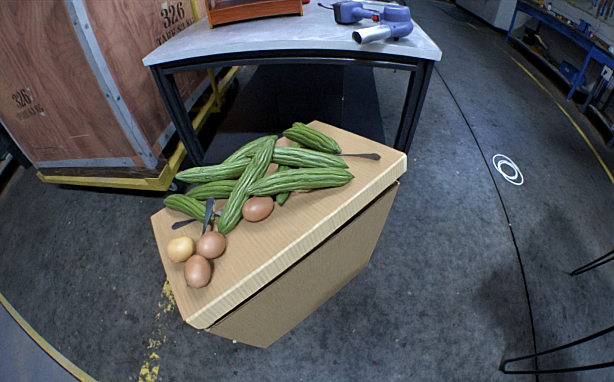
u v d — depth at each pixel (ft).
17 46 1.258
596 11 4.332
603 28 4.345
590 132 5.231
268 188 1.314
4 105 1.894
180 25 3.031
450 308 2.656
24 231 3.302
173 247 1.197
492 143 4.565
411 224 3.446
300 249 1.290
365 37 1.578
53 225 3.448
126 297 2.748
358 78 4.583
